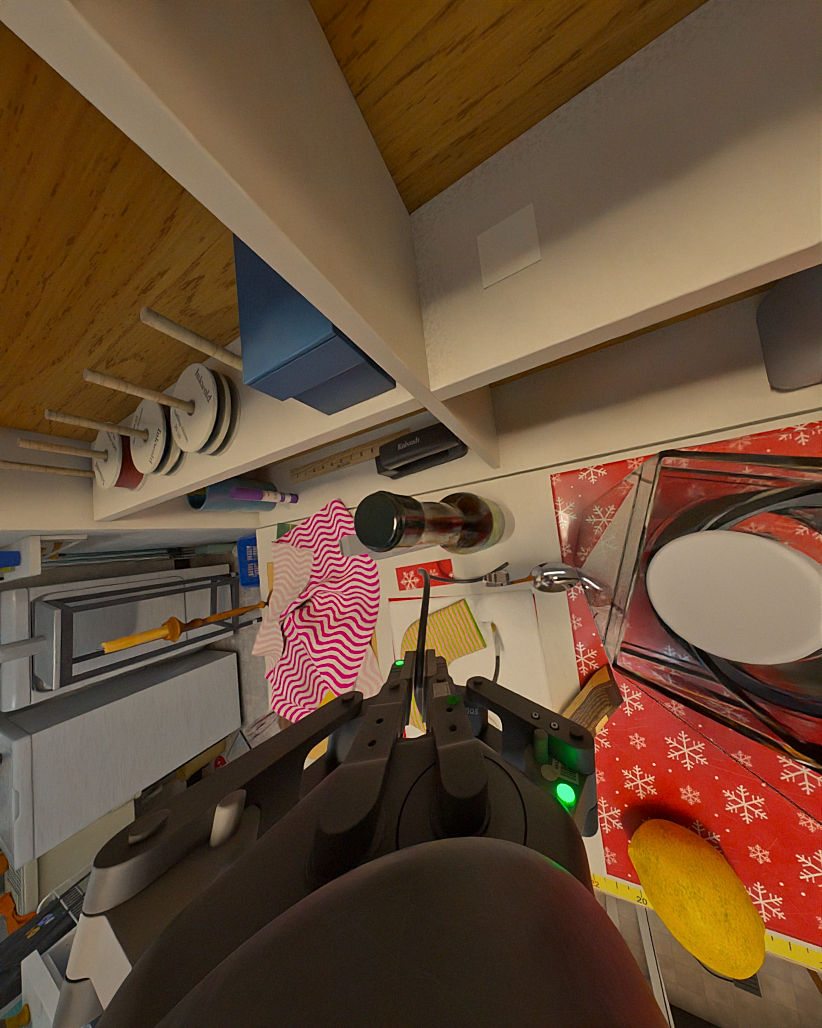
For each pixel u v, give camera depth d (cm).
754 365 22.1
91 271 14.4
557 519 28.2
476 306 12.2
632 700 25.3
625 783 25.5
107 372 21.5
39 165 10.6
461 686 11.1
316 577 42.5
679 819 23.8
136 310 16.8
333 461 41.0
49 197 11.5
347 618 38.2
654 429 24.8
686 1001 94.7
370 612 38.0
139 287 15.5
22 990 94.4
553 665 28.2
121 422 28.2
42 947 110.0
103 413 26.7
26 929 116.3
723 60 8.7
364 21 8.5
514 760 8.3
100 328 17.7
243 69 5.6
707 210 8.9
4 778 124.4
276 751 6.7
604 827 26.2
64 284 14.9
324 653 36.0
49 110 9.4
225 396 18.6
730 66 8.7
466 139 11.4
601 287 10.1
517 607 29.7
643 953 99.9
